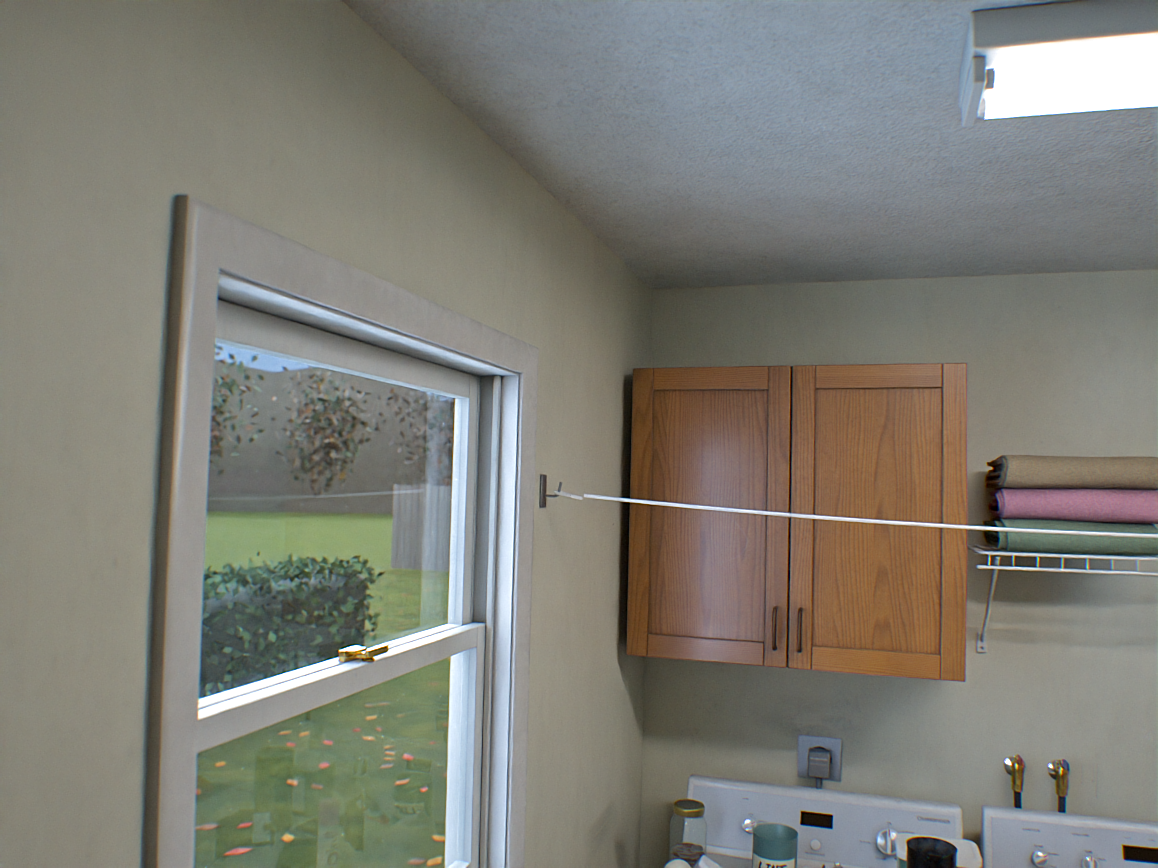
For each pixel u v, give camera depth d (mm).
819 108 1344
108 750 743
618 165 1615
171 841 789
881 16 1072
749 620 2155
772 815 2229
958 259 2183
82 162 715
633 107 1363
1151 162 1499
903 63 1190
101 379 737
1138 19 987
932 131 1413
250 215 917
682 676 2522
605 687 2179
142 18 772
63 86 695
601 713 2148
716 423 2213
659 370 2261
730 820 2251
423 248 1278
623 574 2332
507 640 1601
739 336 2535
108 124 739
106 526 743
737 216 1898
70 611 707
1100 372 2230
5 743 649
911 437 2064
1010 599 2263
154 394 794
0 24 640
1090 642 2196
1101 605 2194
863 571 2078
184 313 808
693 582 2205
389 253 1188
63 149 697
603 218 1941
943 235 1985
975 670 2278
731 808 2264
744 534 2173
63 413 701
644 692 2554
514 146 1536
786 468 2144
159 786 780
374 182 1149
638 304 2467
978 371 2325
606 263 2166
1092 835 2023
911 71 1212
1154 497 1927
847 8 1058
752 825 2206
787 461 2144
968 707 2277
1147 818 2126
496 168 1526
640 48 1176
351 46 1093
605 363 2162
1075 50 1035
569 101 1348
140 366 778
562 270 1857
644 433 2263
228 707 963
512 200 1595
